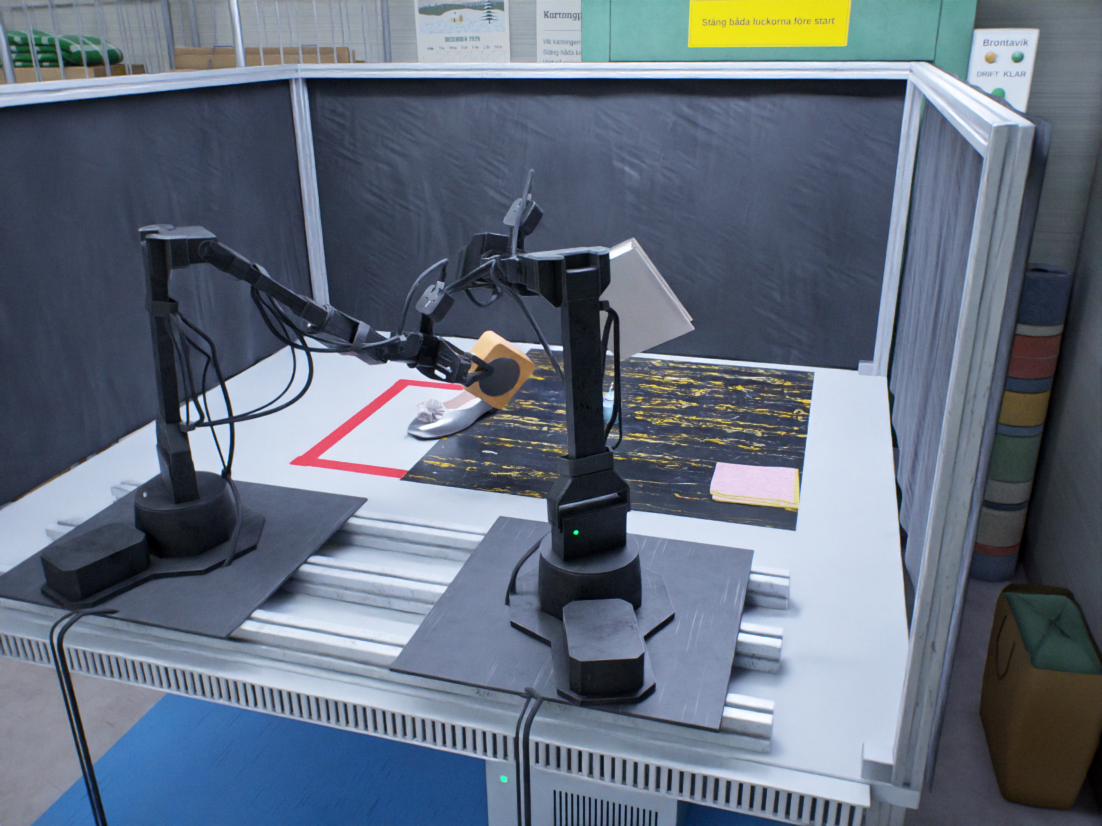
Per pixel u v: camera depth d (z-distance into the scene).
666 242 2.161
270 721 1.921
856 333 2.120
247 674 1.159
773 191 2.052
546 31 2.776
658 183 2.116
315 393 2.044
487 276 1.273
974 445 0.821
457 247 2.320
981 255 0.764
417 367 1.526
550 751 1.049
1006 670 1.994
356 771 1.789
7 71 2.366
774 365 2.175
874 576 1.341
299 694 1.135
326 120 2.296
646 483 1.620
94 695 2.358
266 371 2.180
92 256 1.719
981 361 0.795
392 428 1.860
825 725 1.058
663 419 1.882
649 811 1.513
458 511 1.537
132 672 1.204
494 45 2.834
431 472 1.670
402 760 1.814
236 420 1.313
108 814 1.698
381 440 1.806
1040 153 0.757
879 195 1.998
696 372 2.134
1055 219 2.575
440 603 1.210
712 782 1.000
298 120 2.279
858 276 2.073
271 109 2.201
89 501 1.586
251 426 1.878
